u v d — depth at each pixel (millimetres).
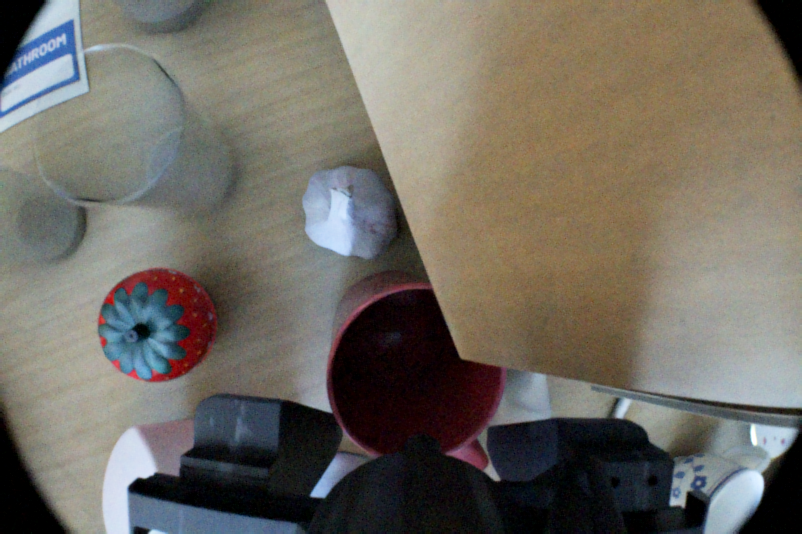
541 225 78
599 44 57
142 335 171
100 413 229
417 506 65
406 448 97
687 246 56
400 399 232
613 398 286
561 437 115
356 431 165
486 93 78
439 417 197
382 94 106
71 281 226
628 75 55
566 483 87
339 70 252
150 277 182
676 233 57
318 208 212
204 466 107
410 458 88
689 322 60
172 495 98
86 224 228
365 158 255
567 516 69
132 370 176
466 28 76
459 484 77
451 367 232
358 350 252
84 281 228
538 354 91
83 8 223
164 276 186
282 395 248
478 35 75
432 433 184
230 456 112
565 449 111
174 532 93
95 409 229
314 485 146
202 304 192
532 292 86
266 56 244
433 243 110
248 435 115
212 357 241
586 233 70
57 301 225
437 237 107
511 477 148
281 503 102
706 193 52
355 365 252
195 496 103
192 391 239
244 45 242
